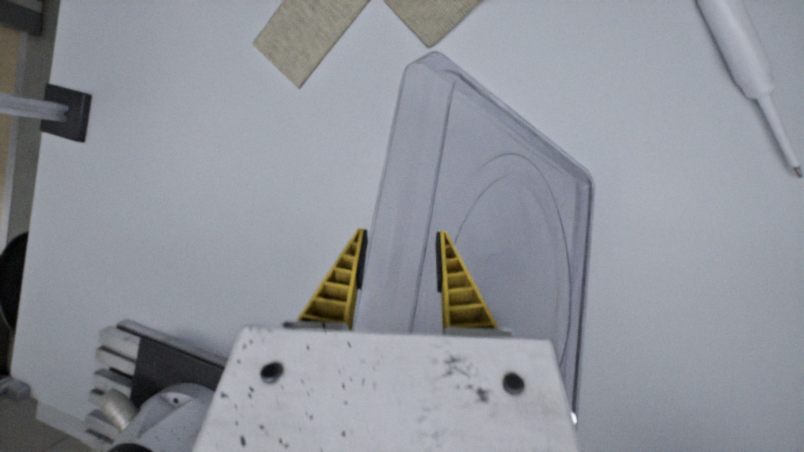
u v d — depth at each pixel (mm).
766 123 364
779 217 369
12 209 1633
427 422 110
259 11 456
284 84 457
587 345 413
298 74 449
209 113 480
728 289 382
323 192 458
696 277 387
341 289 177
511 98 408
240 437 108
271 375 119
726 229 378
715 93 371
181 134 490
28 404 1503
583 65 392
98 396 500
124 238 520
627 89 386
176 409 430
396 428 109
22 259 1099
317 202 461
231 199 483
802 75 356
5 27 1564
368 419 111
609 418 414
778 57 358
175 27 480
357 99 441
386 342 129
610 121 391
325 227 462
